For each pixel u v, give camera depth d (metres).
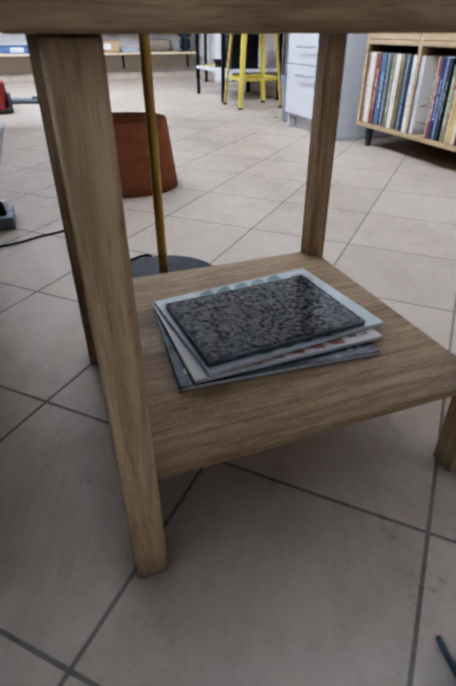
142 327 0.718
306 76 2.671
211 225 1.542
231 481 0.670
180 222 1.566
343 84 2.569
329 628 0.506
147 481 0.473
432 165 2.226
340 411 0.561
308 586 0.544
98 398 0.820
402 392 0.590
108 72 5.887
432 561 0.569
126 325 0.374
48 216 1.615
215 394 0.587
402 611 0.520
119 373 0.395
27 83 5.542
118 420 0.420
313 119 0.833
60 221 1.573
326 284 0.800
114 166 0.311
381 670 0.472
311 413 0.558
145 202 1.746
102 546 0.585
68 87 0.279
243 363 0.611
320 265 0.907
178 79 6.005
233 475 0.679
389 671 0.472
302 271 0.843
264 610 0.521
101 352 0.379
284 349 0.637
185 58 6.110
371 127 2.471
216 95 4.562
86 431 0.753
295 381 0.609
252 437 0.525
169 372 0.624
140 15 0.257
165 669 0.473
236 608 0.523
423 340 0.689
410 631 0.503
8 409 0.796
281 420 0.548
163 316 0.720
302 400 0.577
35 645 0.491
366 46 2.508
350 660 0.480
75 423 0.768
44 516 0.621
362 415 0.559
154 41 5.639
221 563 0.567
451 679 0.466
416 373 0.623
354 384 0.604
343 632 0.502
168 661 0.479
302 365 0.628
